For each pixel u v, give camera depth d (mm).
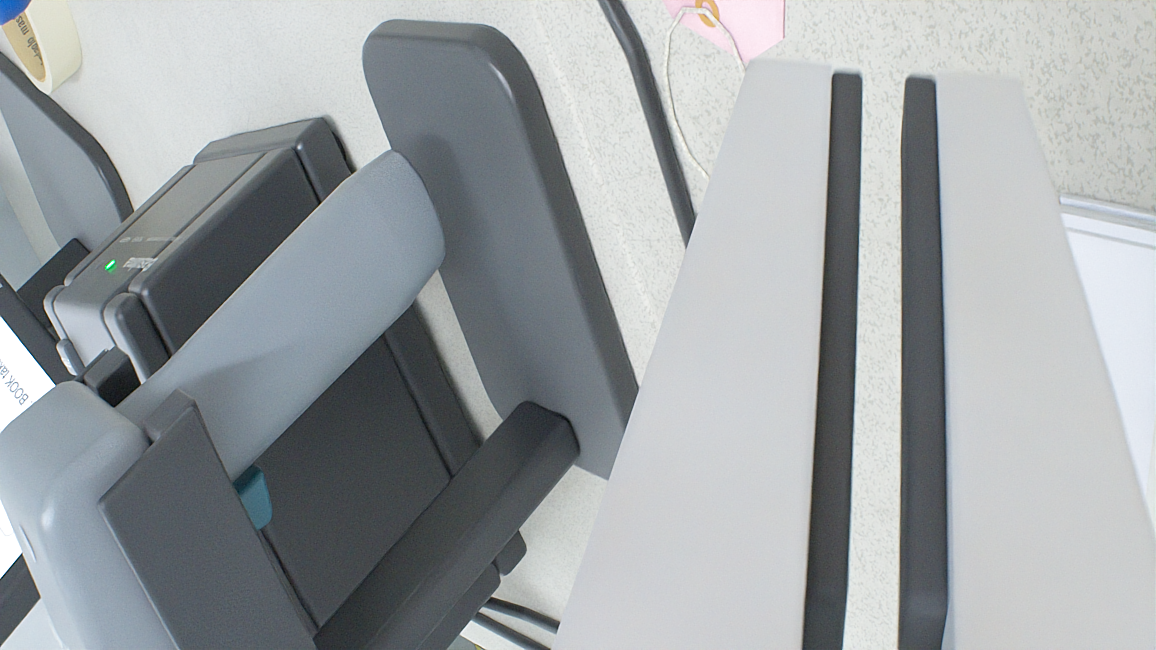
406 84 455
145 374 498
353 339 424
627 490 60
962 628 54
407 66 448
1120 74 254
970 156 73
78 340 571
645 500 60
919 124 76
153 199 620
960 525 57
